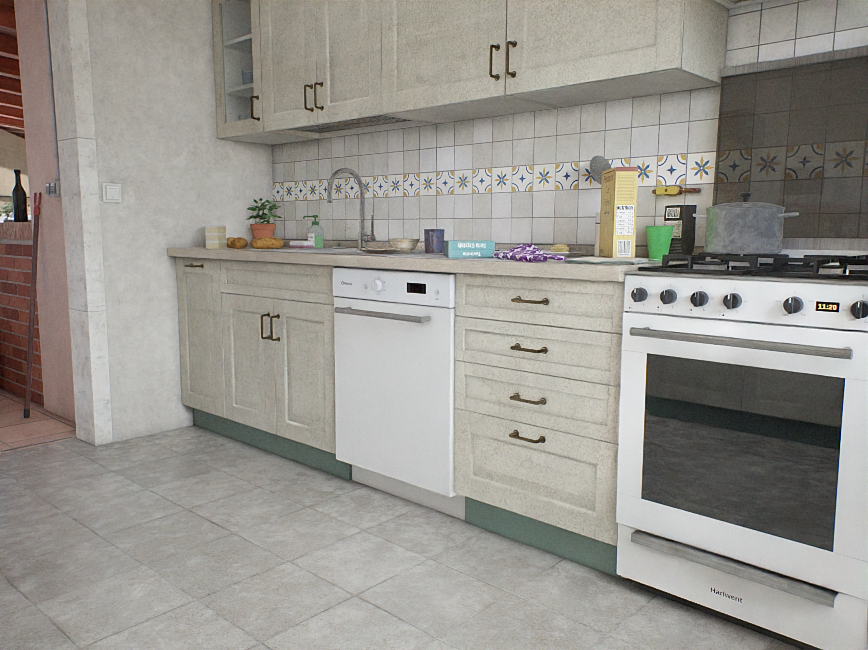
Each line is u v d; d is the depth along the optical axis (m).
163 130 3.416
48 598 1.962
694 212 2.214
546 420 2.115
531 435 2.156
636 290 1.831
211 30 3.553
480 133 2.901
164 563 2.157
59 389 3.817
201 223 3.599
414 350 2.441
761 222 1.949
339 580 2.051
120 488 2.776
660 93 2.384
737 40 2.210
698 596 1.835
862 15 1.989
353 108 2.920
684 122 2.342
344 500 2.650
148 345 3.453
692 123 2.322
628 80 2.176
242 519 2.478
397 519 2.478
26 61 3.692
